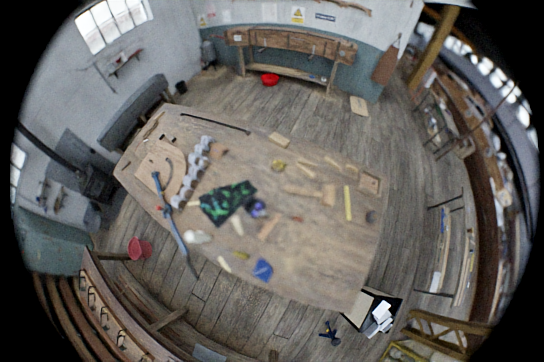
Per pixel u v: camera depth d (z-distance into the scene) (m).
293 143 1.138
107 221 1.546
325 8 1.325
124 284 1.066
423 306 1.050
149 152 1.089
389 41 1.331
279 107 2.441
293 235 0.877
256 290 1.393
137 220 1.660
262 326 1.205
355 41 1.668
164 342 0.550
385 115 2.469
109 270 1.263
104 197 1.538
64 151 0.795
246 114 2.379
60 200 0.744
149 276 1.356
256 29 1.755
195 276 0.662
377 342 0.954
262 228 0.895
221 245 0.850
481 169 1.420
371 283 1.358
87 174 1.210
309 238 0.868
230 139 1.161
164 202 0.871
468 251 0.677
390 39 1.289
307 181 1.014
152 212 0.920
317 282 0.758
